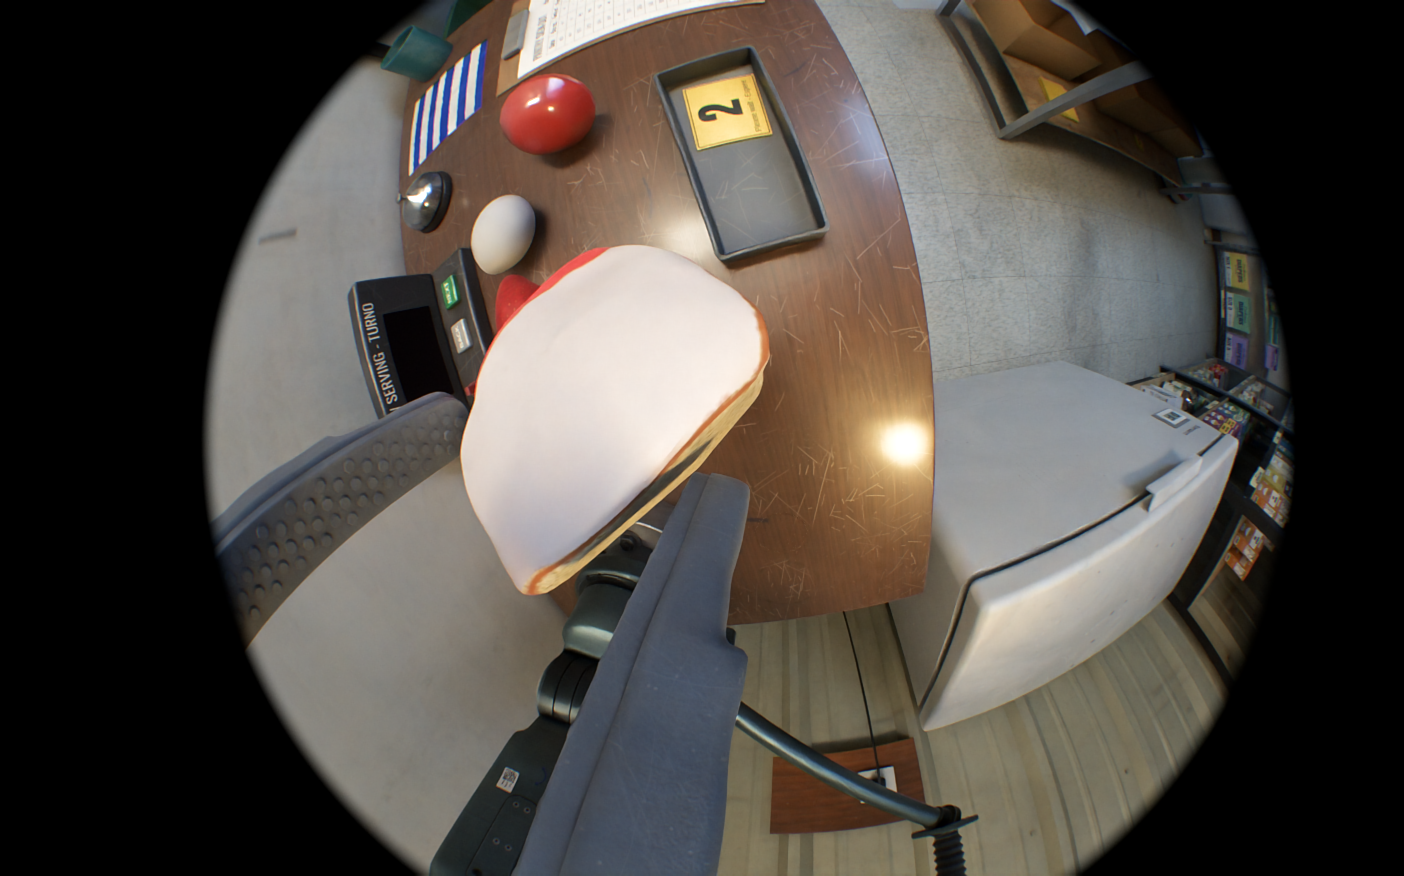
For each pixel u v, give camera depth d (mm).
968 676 337
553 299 60
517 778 88
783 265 244
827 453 310
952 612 363
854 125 183
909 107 604
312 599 82
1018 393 720
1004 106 504
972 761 392
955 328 914
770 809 438
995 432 589
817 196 193
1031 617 277
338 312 145
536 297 64
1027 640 303
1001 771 325
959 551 368
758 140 195
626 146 200
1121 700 250
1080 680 402
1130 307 719
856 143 191
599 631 219
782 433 304
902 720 568
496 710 256
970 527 392
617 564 268
